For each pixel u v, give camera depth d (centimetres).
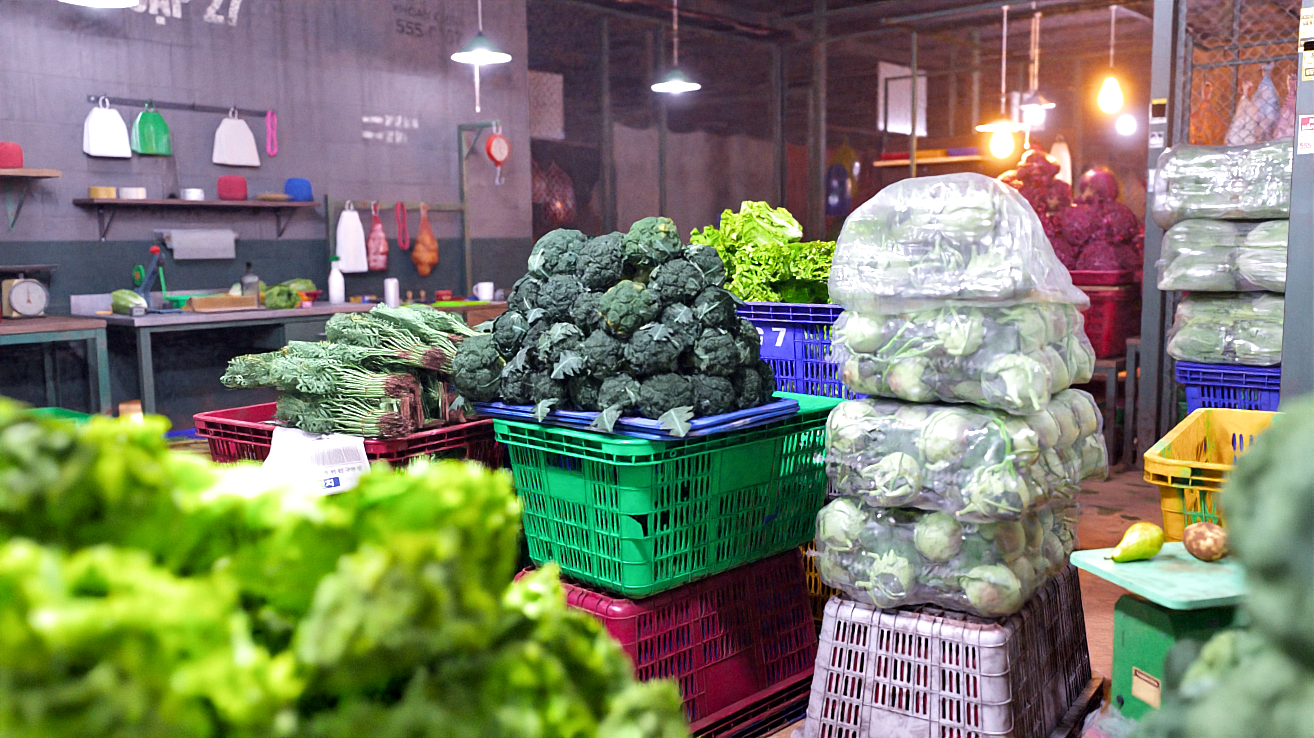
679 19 1178.0
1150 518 419.8
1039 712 212.3
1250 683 61.3
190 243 515.1
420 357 242.6
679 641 223.6
